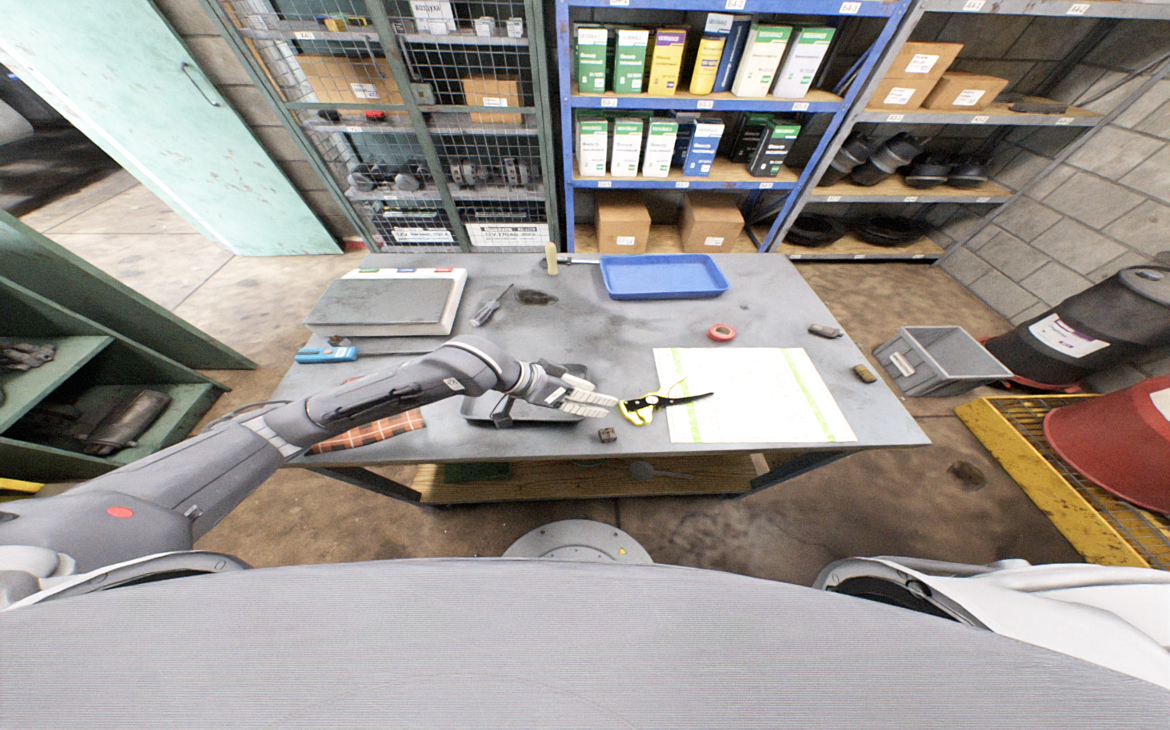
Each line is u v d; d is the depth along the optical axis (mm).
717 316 884
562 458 647
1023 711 69
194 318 1989
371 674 70
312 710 66
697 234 2185
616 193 2321
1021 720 68
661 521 1324
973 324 2139
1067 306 1496
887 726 67
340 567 84
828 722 67
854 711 68
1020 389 1805
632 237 2183
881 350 1872
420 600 78
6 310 1110
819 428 669
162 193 2032
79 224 2630
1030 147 2025
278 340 1893
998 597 137
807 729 66
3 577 122
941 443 1581
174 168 1866
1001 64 1824
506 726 66
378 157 2097
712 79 1536
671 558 1242
